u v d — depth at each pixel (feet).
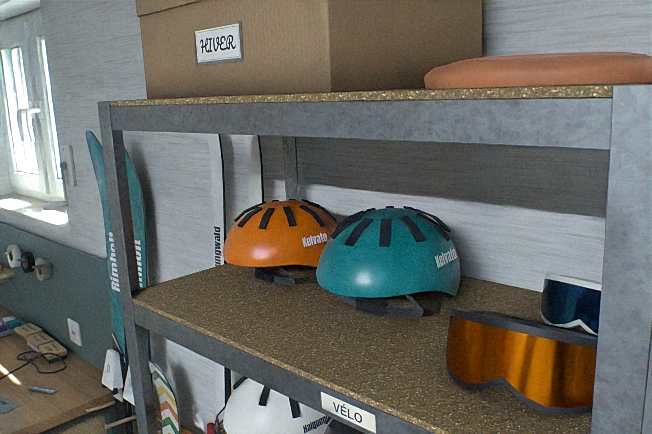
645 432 1.352
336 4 1.966
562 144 1.341
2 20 8.464
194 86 2.582
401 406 1.878
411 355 2.232
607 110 1.259
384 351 2.276
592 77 1.545
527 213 2.894
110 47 5.418
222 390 4.579
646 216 1.237
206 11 2.422
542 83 1.574
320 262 2.616
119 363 5.735
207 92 2.519
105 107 2.802
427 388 1.983
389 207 2.843
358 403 1.971
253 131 2.087
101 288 6.241
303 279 3.176
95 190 6.175
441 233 2.620
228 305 2.835
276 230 2.980
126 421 5.715
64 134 6.467
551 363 1.761
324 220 3.162
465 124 1.504
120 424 5.939
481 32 2.595
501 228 3.007
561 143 1.342
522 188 2.888
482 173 3.025
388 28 2.162
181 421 5.799
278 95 1.970
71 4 5.809
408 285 2.426
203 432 5.534
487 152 2.983
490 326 1.861
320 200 3.877
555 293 2.385
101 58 5.574
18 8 7.465
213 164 4.359
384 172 3.466
